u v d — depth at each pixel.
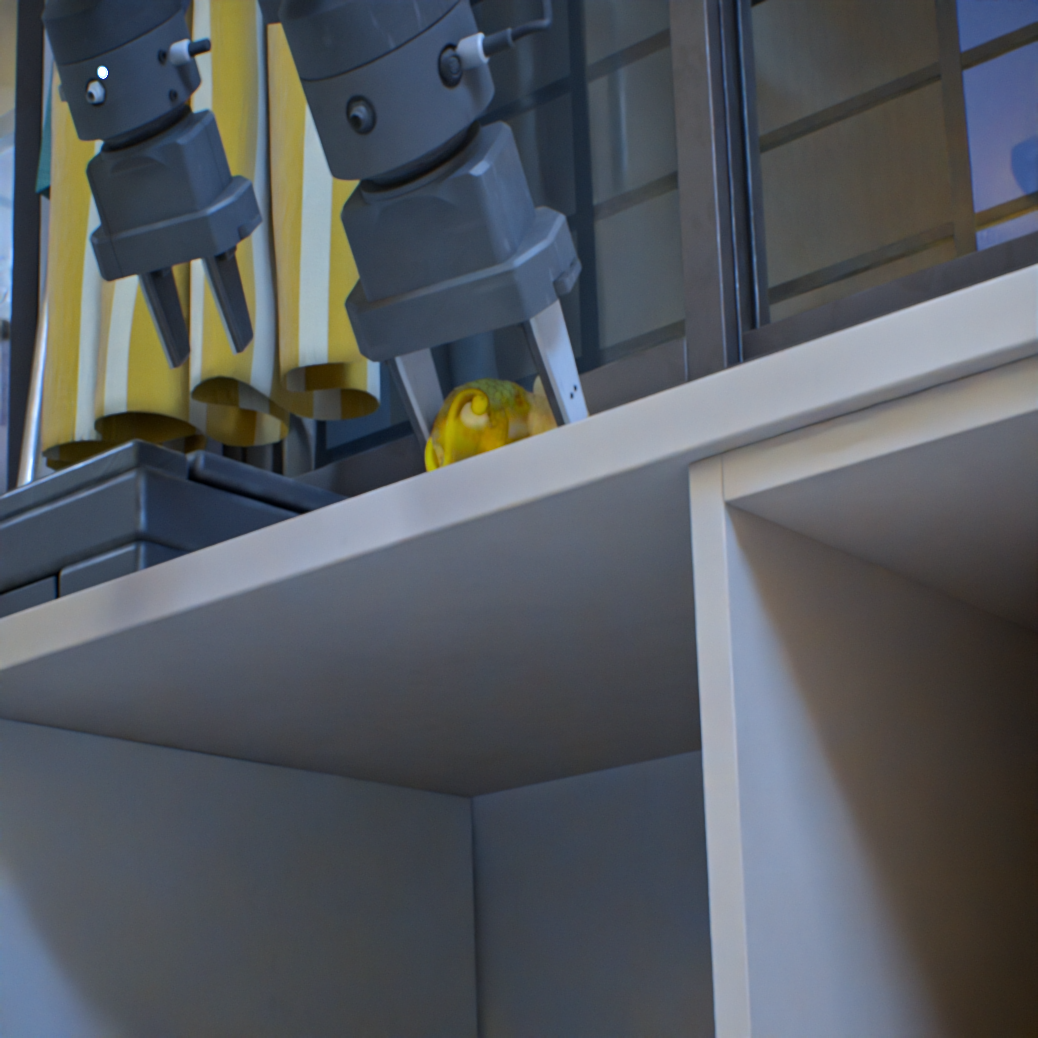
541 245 0.946
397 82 0.907
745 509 0.887
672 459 0.886
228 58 1.746
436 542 0.985
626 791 1.593
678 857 1.552
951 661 1.040
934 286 1.562
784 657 0.900
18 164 2.313
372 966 1.552
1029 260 1.512
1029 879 1.082
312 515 1.024
